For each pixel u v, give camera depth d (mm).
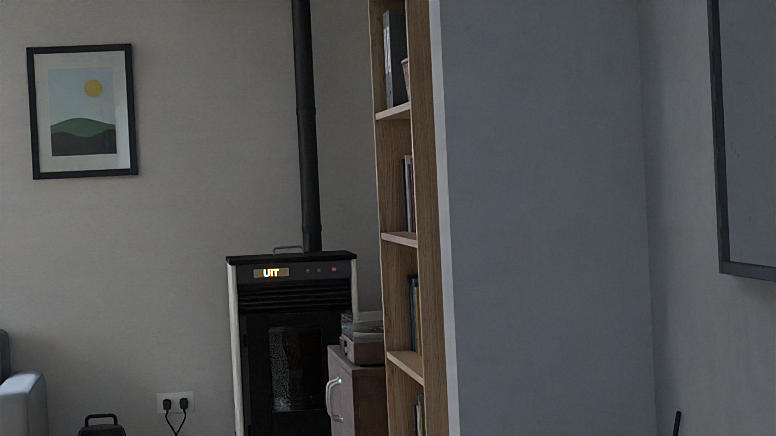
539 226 3727
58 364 7945
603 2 3736
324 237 8071
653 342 3751
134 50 7964
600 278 3744
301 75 7927
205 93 8002
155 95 7977
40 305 7933
